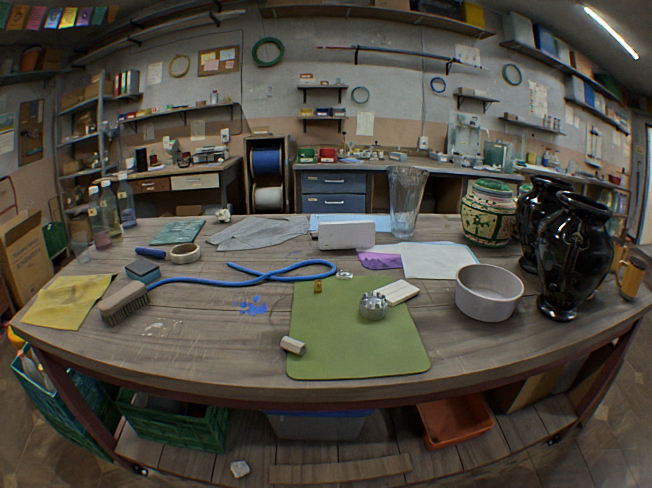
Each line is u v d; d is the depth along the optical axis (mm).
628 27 672
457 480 756
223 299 597
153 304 561
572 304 446
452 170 2061
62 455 552
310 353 457
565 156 2672
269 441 810
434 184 2703
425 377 403
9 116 1221
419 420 846
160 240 866
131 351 421
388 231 955
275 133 2573
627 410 637
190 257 745
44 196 2165
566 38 1935
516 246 852
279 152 2394
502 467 750
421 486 765
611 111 2187
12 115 1271
